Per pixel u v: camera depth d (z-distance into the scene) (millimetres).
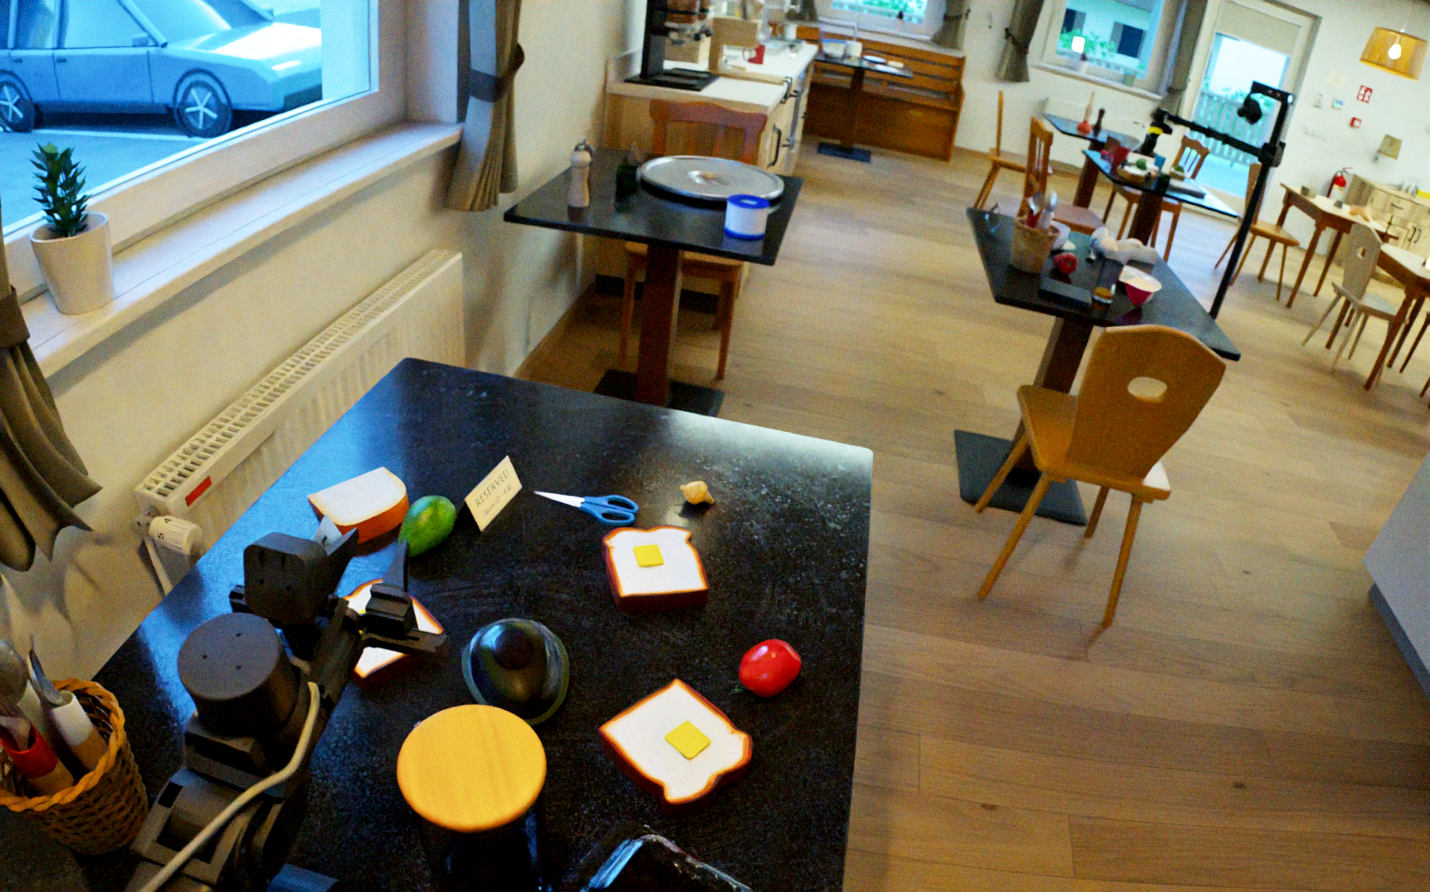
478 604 890
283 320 1362
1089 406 1753
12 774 516
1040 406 2080
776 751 773
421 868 616
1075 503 2490
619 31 2922
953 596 2090
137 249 1080
